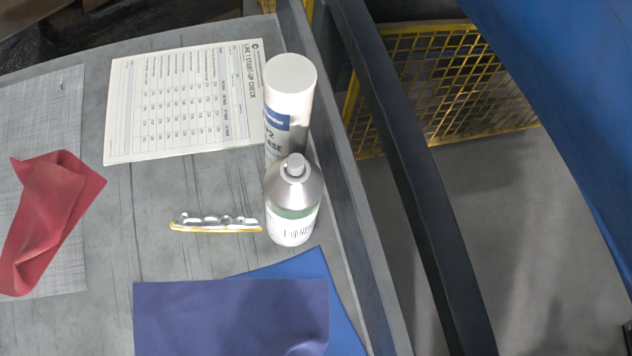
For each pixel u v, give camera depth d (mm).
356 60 835
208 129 656
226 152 649
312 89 432
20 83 671
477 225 1617
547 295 1511
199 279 564
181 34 744
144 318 529
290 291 567
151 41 733
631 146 290
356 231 513
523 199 1685
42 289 525
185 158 639
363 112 1788
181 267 568
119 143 632
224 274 571
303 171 444
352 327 554
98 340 509
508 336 1433
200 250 581
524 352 1408
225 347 526
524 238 1610
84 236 570
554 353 1409
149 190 611
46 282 530
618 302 1513
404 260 1533
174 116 661
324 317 556
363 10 864
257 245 593
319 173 475
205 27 755
